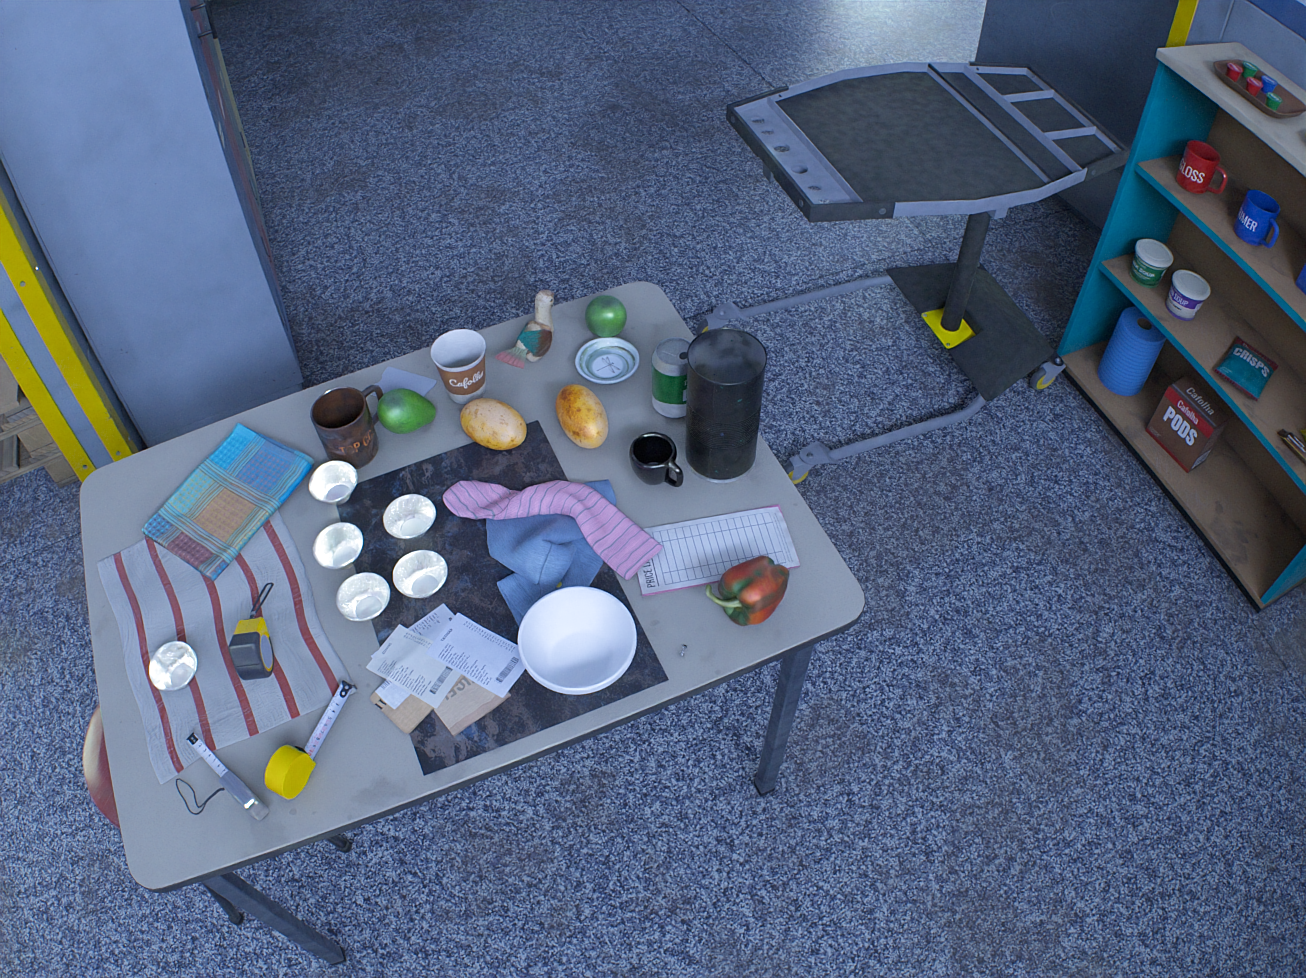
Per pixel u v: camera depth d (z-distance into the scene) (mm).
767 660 1222
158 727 1144
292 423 1444
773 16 3719
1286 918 1646
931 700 1976
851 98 2013
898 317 2640
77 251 1800
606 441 1419
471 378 1414
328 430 1310
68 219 1734
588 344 1504
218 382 2253
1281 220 1869
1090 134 1976
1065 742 1912
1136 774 1862
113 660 1199
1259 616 2075
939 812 1833
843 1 3831
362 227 2888
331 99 3373
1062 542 2205
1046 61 2729
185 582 1274
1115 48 2464
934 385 2492
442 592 1269
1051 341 2597
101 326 1968
